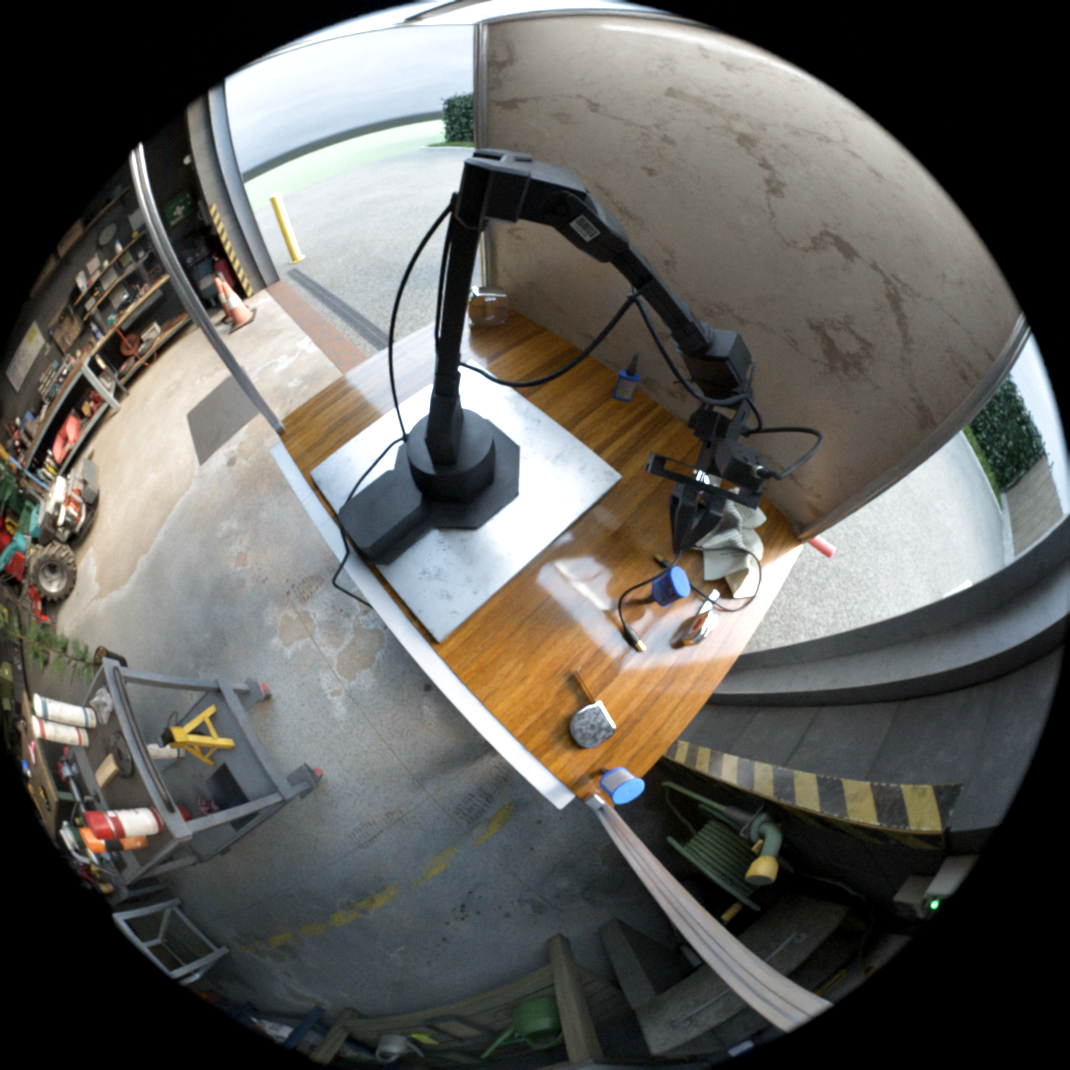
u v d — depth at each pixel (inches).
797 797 14.07
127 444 66.54
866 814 8.36
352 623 51.80
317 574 54.39
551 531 20.78
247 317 82.30
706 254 14.02
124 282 47.86
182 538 55.89
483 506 20.86
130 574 52.21
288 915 31.06
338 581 54.10
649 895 36.77
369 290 85.15
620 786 12.71
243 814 23.26
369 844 39.45
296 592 53.15
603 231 6.96
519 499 21.47
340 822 40.39
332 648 50.25
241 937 24.41
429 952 31.69
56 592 40.89
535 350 27.20
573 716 17.11
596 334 24.97
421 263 90.91
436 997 26.16
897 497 65.06
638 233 15.84
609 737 16.71
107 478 62.15
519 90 9.61
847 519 61.31
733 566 19.40
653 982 17.90
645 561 20.85
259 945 24.81
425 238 9.41
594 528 21.53
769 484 21.90
